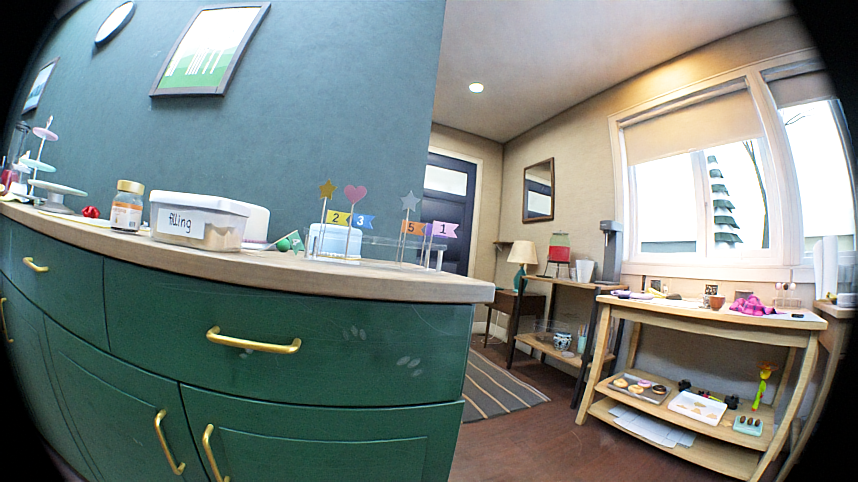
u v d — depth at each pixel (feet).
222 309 0.806
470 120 8.837
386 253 2.519
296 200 2.240
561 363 6.065
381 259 2.500
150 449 0.510
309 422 0.894
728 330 1.566
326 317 0.953
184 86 1.700
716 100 2.502
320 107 2.317
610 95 5.251
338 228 1.798
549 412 3.973
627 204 5.075
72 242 0.425
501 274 9.597
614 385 3.287
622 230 4.991
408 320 1.065
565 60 4.835
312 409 0.905
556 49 4.562
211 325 0.783
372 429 0.987
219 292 0.806
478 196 9.811
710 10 1.364
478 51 5.248
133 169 1.545
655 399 2.541
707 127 2.869
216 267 0.771
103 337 0.516
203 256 0.752
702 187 3.253
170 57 1.551
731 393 1.705
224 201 0.868
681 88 3.177
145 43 1.370
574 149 6.645
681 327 2.285
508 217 9.619
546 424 3.575
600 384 3.481
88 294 0.493
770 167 1.588
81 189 1.148
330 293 0.921
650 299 3.062
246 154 2.065
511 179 9.657
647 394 2.764
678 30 2.395
